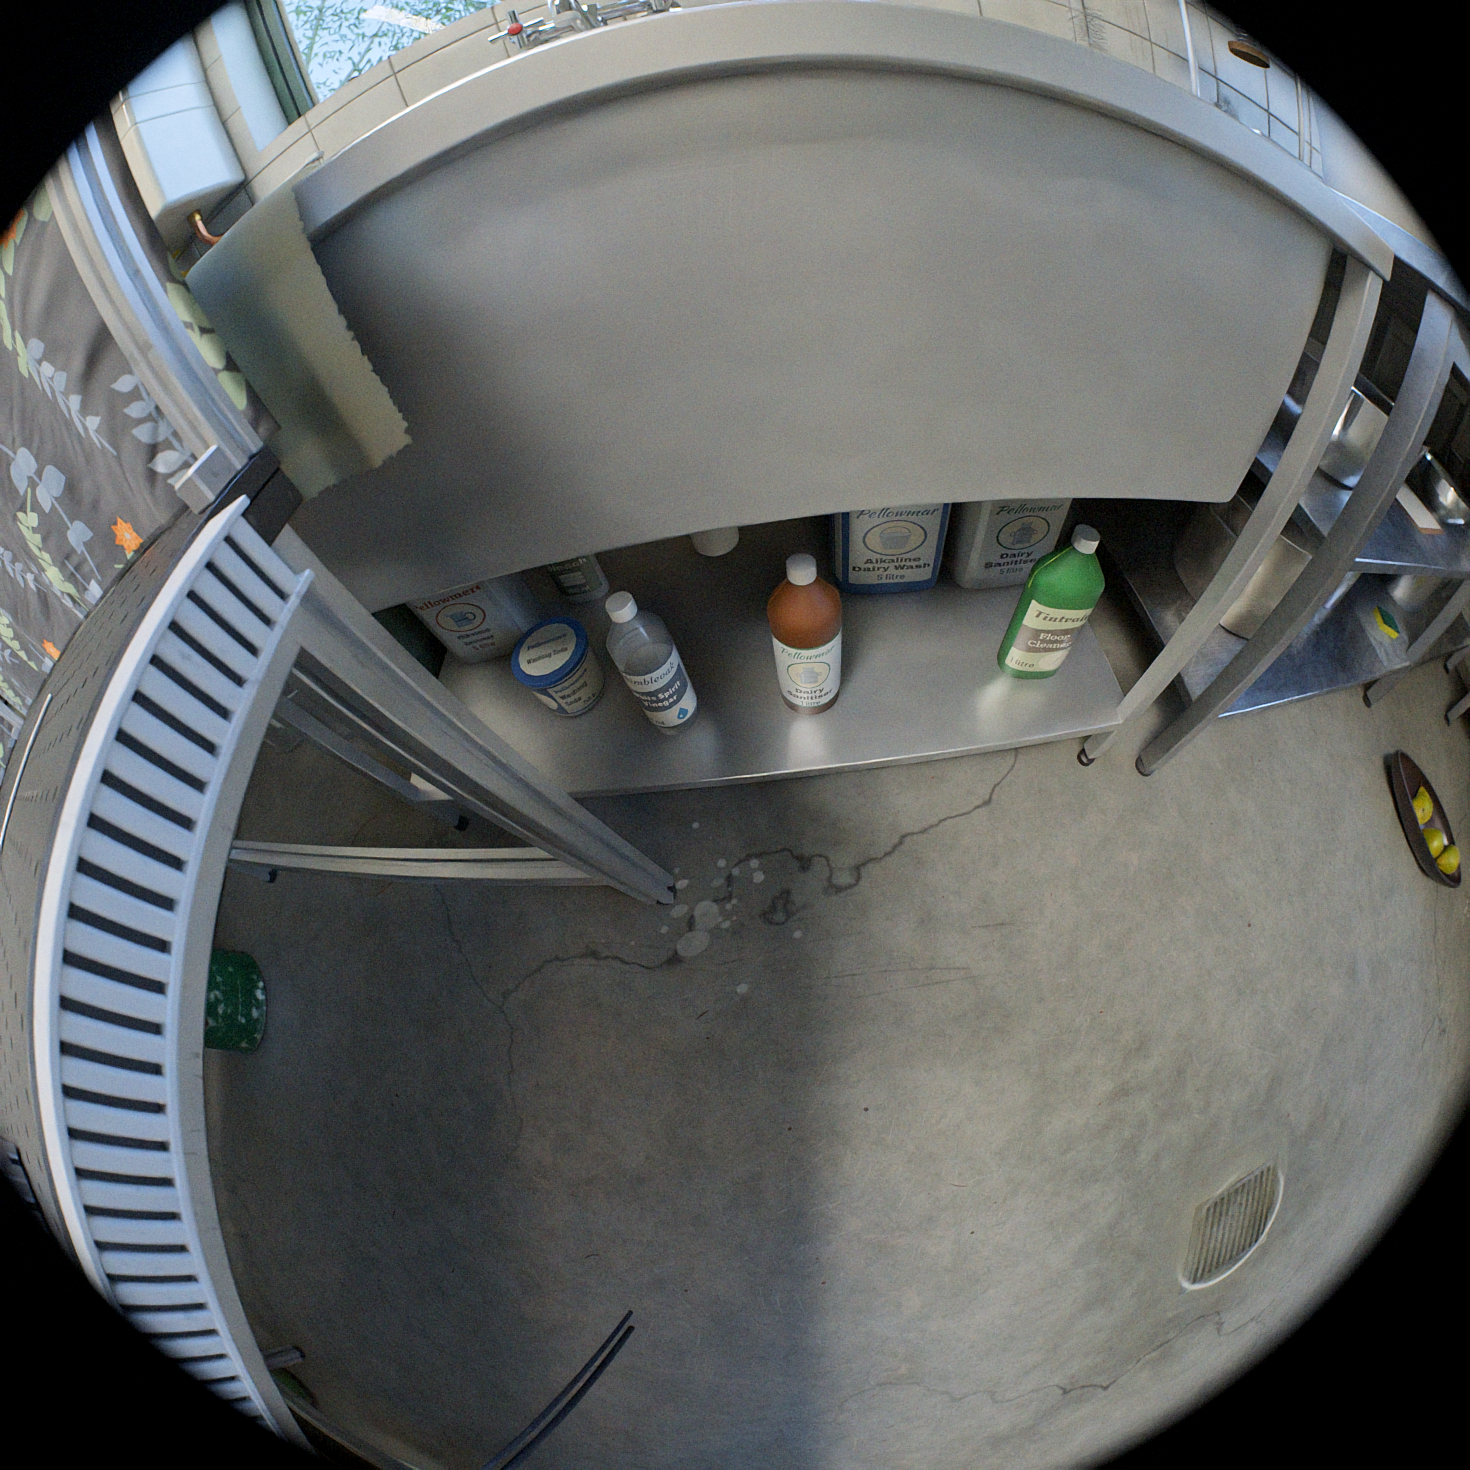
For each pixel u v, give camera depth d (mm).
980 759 765
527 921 767
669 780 685
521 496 316
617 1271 426
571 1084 613
